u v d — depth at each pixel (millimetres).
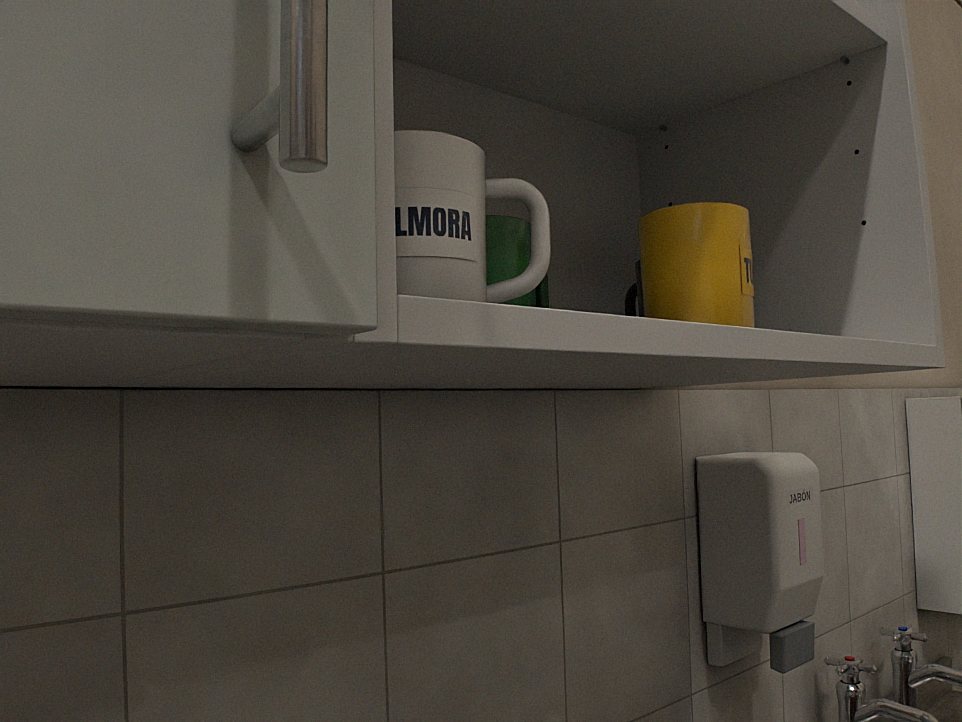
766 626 783
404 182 362
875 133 631
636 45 626
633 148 835
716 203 506
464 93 685
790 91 695
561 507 726
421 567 619
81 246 184
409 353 304
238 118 214
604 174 798
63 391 463
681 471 850
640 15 578
